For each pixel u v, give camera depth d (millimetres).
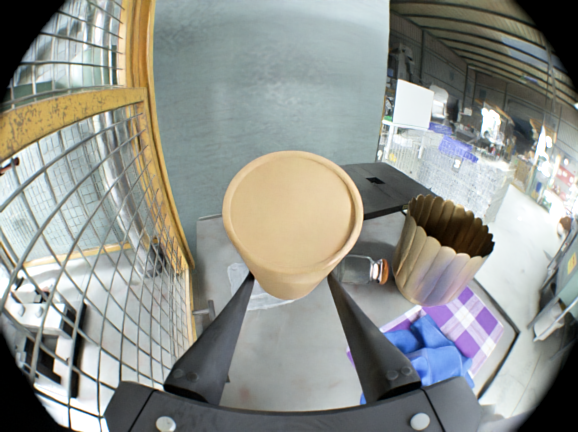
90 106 90
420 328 303
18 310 126
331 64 488
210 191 586
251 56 416
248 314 358
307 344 313
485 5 1604
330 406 219
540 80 2734
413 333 309
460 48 5653
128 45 158
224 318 96
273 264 101
